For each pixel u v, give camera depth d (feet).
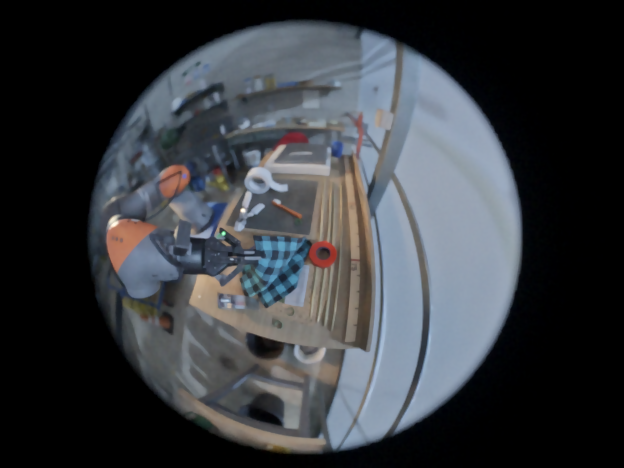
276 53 1.593
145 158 5.352
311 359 2.447
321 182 2.096
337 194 1.939
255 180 2.204
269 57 1.757
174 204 1.698
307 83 2.806
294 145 2.407
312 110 4.169
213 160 4.749
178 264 0.515
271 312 1.141
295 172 2.163
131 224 0.325
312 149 2.263
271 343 3.023
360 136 2.440
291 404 1.457
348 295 1.216
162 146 3.945
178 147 5.349
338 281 1.274
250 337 2.583
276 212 1.776
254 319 1.107
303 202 1.855
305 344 0.984
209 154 4.422
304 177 2.181
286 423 0.976
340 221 1.677
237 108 3.994
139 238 0.356
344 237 1.556
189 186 6.502
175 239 0.414
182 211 1.832
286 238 1.221
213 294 1.217
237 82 2.709
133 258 0.305
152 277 0.423
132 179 6.680
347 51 1.283
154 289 0.463
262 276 1.113
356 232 1.540
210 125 4.534
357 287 1.215
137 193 0.753
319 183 2.083
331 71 2.371
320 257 1.439
